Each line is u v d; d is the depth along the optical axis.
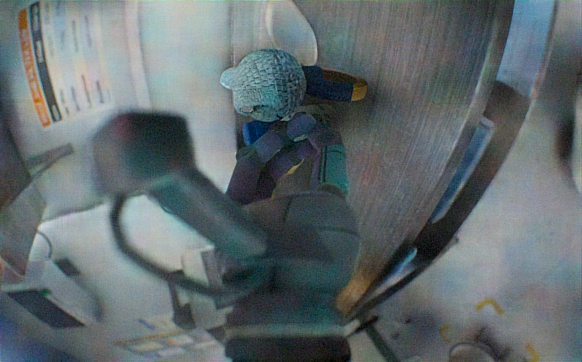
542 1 0.239
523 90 0.394
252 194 0.099
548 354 0.397
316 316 0.051
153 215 0.574
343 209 0.075
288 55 0.162
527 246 0.610
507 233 0.701
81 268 0.521
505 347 0.647
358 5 0.182
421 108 0.162
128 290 0.692
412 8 0.136
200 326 0.407
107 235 0.522
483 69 0.107
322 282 0.061
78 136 0.350
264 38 0.405
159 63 0.372
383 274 0.268
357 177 0.260
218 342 0.503
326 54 0.252
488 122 0.509
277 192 0.542
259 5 0.378
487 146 0.561
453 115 0.138
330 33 0.233
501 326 0.696
